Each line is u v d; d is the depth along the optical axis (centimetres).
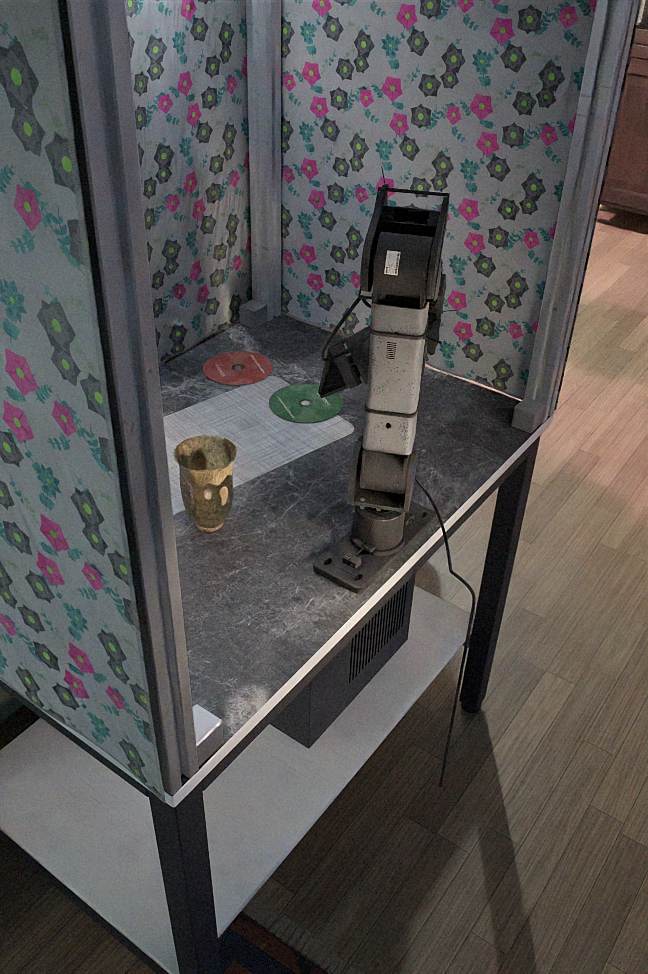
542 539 230.7
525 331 139.7
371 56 132.1
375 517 110.6
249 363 153.2
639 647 201.2
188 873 98.2
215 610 106.2
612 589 216.3
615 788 171.4
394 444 105.8
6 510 75.5
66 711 90.4
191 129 137.6
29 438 67.1
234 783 144.0
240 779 144.6
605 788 171.4
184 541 116.1
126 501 64.1
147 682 74.6
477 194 133.2
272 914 150.1
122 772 93.5
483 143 128.6
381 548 113.0
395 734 180.7
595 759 176.7
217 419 139.2
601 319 333.7
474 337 146.2
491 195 132.0
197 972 112.7
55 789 142.1
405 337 97.3
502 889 154.6
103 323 55.4
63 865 131.7
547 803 168.5
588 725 183.4
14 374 63.9
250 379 148.8
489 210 133.4
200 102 137.1
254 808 140.4
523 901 152.9
